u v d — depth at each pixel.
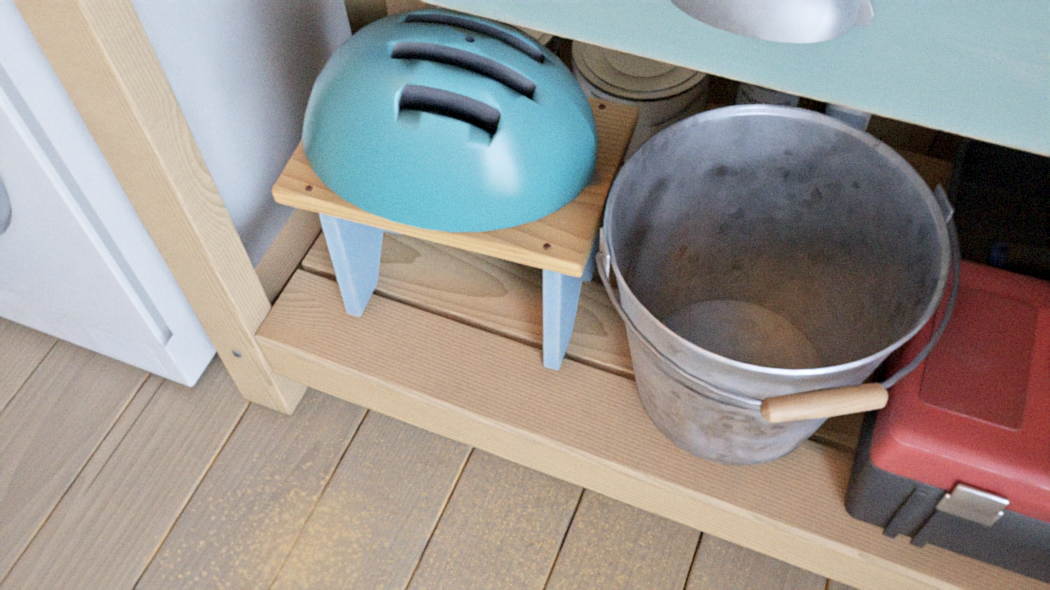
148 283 1.095
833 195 0.927
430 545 1.138
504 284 1.108
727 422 0.867
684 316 1.070
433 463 1.194
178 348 1.190
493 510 1.158
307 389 1.258
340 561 1.131
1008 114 0.463
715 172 0.942
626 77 1.070
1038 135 0.466
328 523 1.157
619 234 0.879
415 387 1.039
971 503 0.814
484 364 1.051
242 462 1.205
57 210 0.963
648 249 0.966
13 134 0.868
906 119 0.488
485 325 1.082
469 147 0.812
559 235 0.866
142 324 1.126
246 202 1.233
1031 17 0.421
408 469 1.191
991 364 0.823
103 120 0.823
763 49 0.488
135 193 0.908
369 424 1.227
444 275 1.118
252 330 1.078
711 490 0.962
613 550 1.126
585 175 0.881
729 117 0.896
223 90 1.117
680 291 1.054
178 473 1.200
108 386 1.272
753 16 0.442
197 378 1.252
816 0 0.434
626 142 0.926
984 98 0.461
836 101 0.496
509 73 0.820
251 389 1.213
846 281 0.962
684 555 1.120
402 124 0.813
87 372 1.285
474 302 1.096
